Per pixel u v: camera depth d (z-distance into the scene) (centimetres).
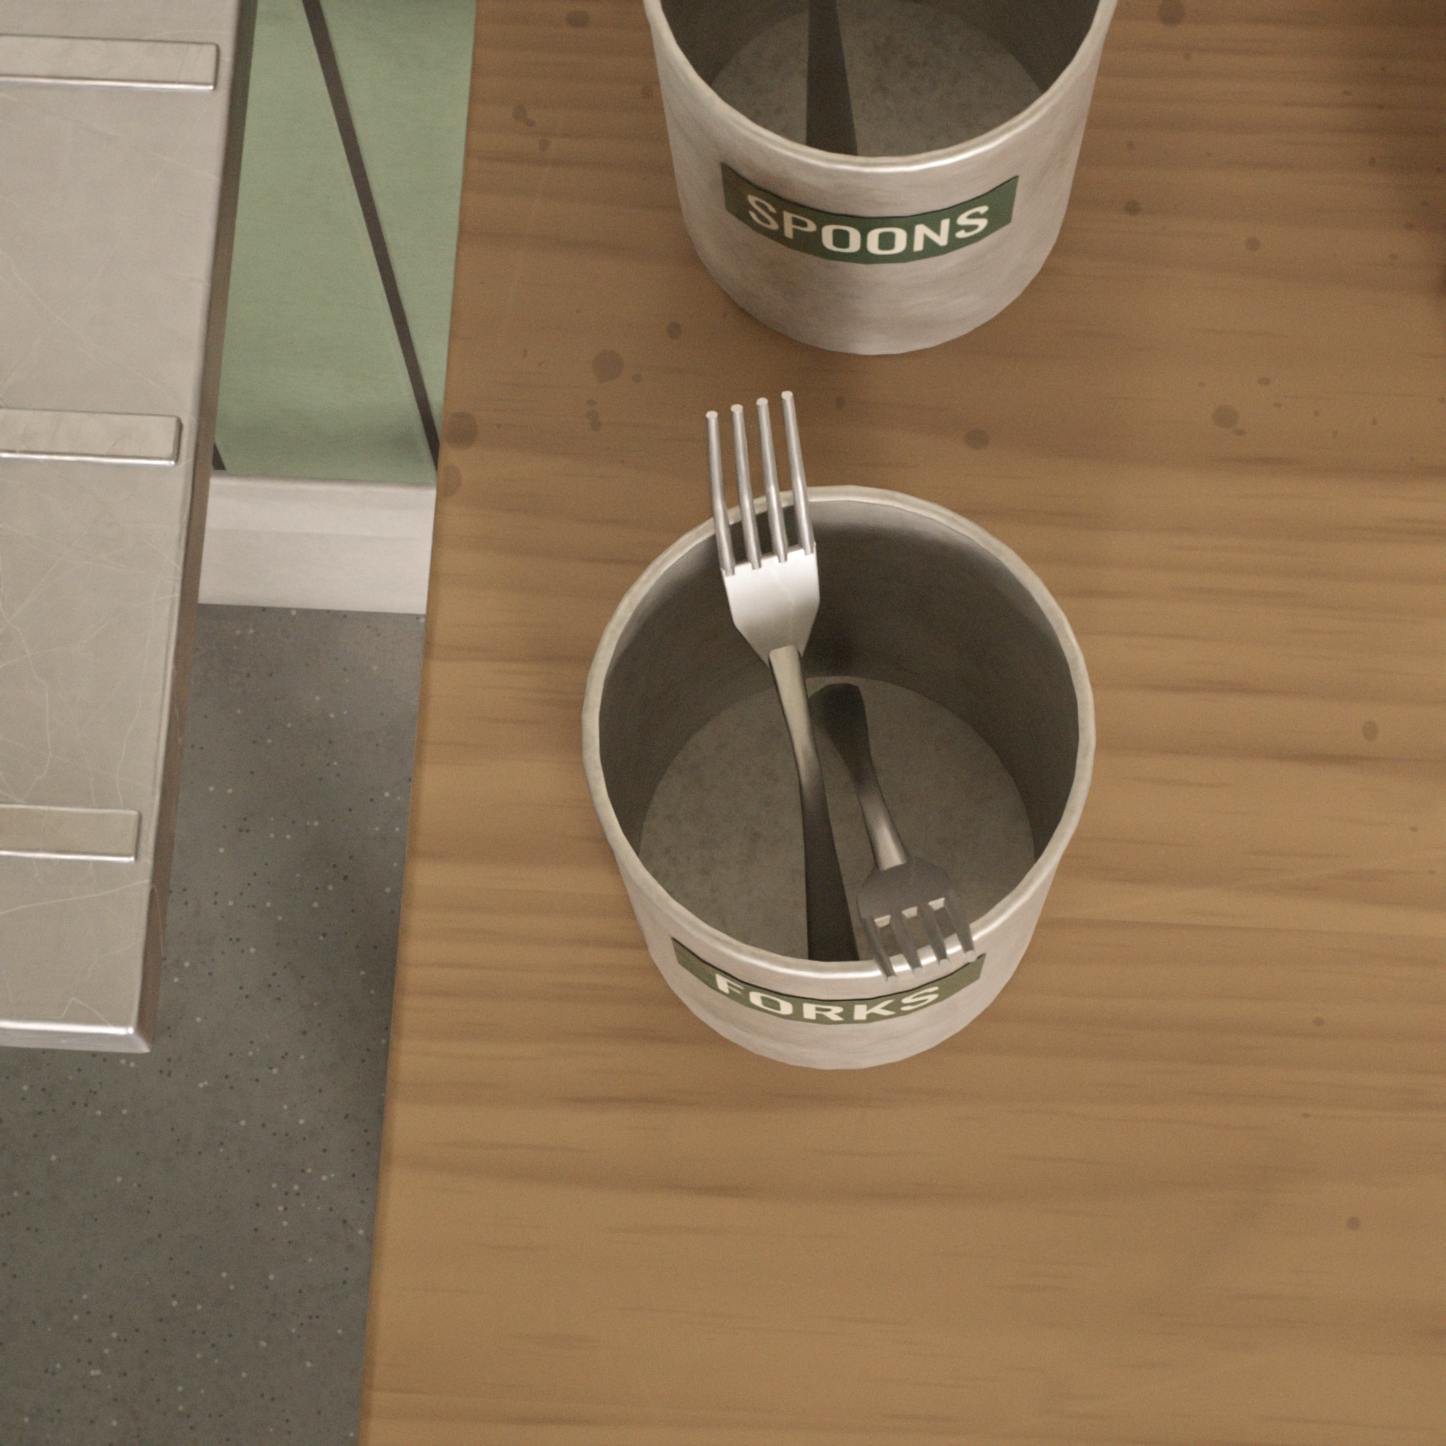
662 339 103.5
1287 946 98.6
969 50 105.1
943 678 98.2
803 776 91.0
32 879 98.2
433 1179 97.6
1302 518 101.7
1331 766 99.9
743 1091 98.0
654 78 105.5
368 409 162.2
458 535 102.1
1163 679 100.6
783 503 88.4
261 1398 173.9
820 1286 96.6
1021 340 103.2
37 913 97.9
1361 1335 96.0
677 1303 96.6
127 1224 176.2
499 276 104.1
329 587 180.6
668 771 99.9
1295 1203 96.9
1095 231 104.0
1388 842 99.3
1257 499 101.9
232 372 159.0
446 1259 97.0
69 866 98.2
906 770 99.7
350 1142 176.9
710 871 99.1
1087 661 100.8
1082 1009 98.3
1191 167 104.4
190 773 181.8
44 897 98.0
